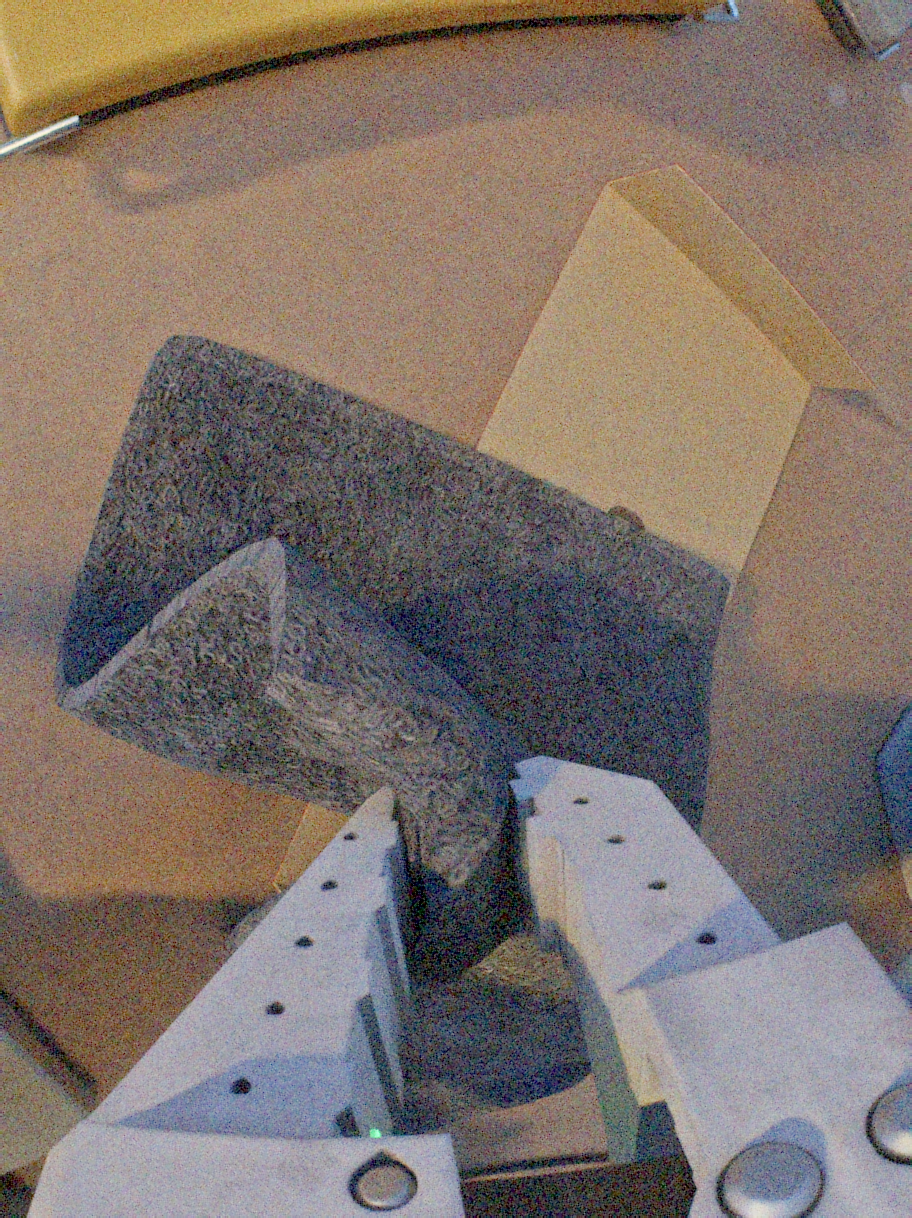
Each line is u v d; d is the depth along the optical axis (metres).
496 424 0.163
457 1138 0.209
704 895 0.075
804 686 0.237
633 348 0.176
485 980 0.146
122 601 0.131
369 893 0.084
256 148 0.128
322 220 0.137
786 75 0.186
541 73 0.151
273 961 0.074
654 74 0.165
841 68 0.198
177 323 0.129
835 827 0.269
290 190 0.133
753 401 0.199
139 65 0.096
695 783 0.188
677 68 0.168
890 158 0.216
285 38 0.108
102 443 0.128
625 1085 0.060
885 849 0.297
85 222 0.117
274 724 0.126
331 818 0.164
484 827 0.090
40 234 0.114
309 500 0.144
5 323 0.115
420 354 0.153
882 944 0.325
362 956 0.074
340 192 0.138
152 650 0.111
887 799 0.281
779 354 0.201
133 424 0.126
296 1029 0.064
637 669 0.179
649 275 0.174
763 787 0.238
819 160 0.198
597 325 0.170
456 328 0.156
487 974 0.145
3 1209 0.127
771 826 0.245
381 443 0.149
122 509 0.128
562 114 0.156
